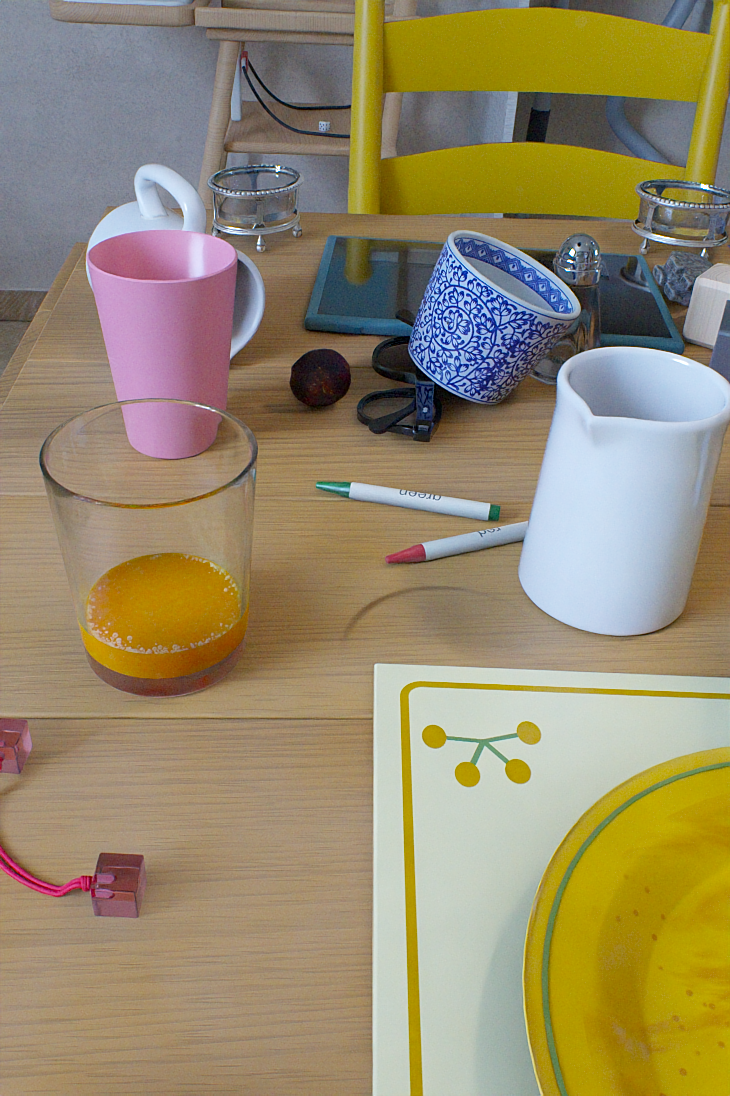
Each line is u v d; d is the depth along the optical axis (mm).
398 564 464
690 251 830
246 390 596
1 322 2471
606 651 421
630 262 773
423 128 2266
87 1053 276
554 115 2262
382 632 425
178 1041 280
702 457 387
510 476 531
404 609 438
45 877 321
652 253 822
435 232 840
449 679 396
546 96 2058
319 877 325
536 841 335
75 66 2164
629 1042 269
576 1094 250
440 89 1020
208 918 312
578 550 412
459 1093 267
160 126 2242
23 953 299
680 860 316
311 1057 278
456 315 547
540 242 831
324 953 304
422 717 378
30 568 449
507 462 542
